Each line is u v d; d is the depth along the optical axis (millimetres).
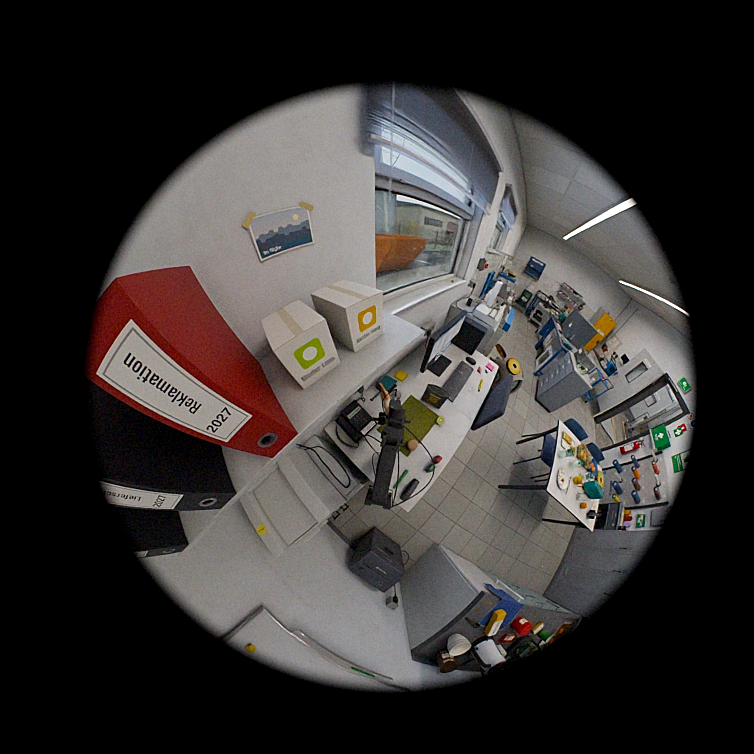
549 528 806
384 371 1109
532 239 2122
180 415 59
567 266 1823
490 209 575
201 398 78
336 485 706
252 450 169
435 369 1172
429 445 870
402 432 487
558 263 2004
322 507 435
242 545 257
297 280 299
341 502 582
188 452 109
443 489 1300
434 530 1063
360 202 230
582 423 1608
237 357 185
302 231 209
